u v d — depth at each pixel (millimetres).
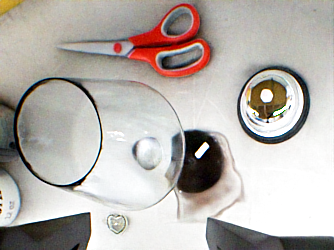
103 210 464
